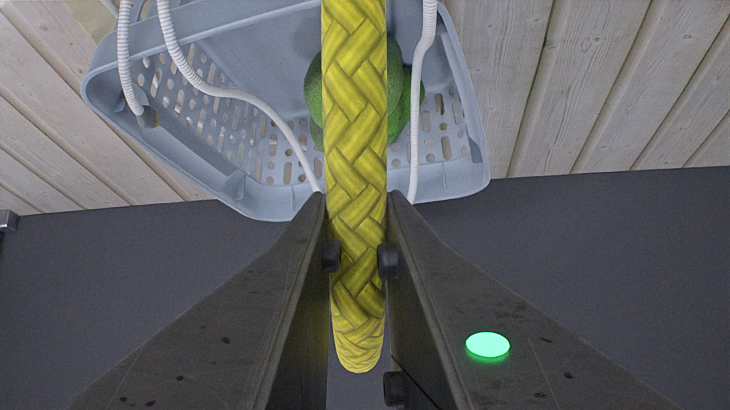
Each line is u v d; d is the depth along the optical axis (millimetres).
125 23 236
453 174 438
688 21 370
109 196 668
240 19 233
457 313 62
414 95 356
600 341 569
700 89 461
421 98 425
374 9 85
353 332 107
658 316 569
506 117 520
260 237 661
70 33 369
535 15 379
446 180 439
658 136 554
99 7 343
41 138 515
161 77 343
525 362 52
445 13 229
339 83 86
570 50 418
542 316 60
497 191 649
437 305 63
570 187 640
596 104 496
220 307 63
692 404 525
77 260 680
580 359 52
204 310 63
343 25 85
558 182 644
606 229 615
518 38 406
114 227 691
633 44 405
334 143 90
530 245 620
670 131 542
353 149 89
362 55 85
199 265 657
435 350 57
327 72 87
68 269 676
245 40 395
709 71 431
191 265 658
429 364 61
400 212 94
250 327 59
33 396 614
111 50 257
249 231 666
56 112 472
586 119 523
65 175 602
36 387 619
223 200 425
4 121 475
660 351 554
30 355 636
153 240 677
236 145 437
